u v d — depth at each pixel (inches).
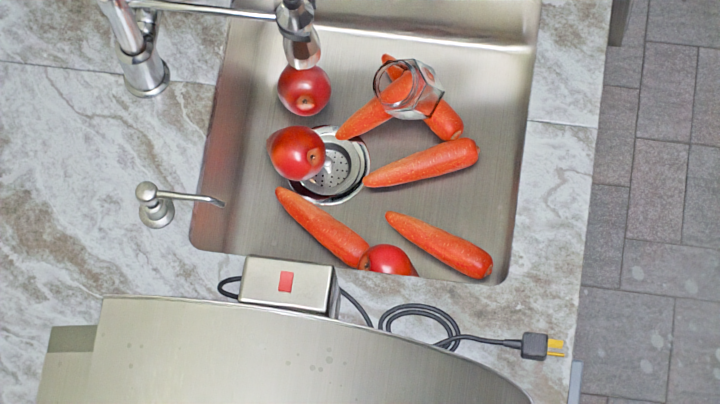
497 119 93.84
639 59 123.84
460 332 80.35
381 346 69.41
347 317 81.05
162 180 83.68
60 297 82.15
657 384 116.54
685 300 118.24
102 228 83.10
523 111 93.60
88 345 74.07
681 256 119.18
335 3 94.09
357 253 90.56
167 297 69.26
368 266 89.26
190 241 83.03
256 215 92.96
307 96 92.39
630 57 123.93
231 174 92.19
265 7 94.91
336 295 77.35
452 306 80.92
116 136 84.53
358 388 68.61
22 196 83.84
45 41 86.32
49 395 74.37
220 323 68.56
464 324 80.62
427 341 80.47
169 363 68.36
